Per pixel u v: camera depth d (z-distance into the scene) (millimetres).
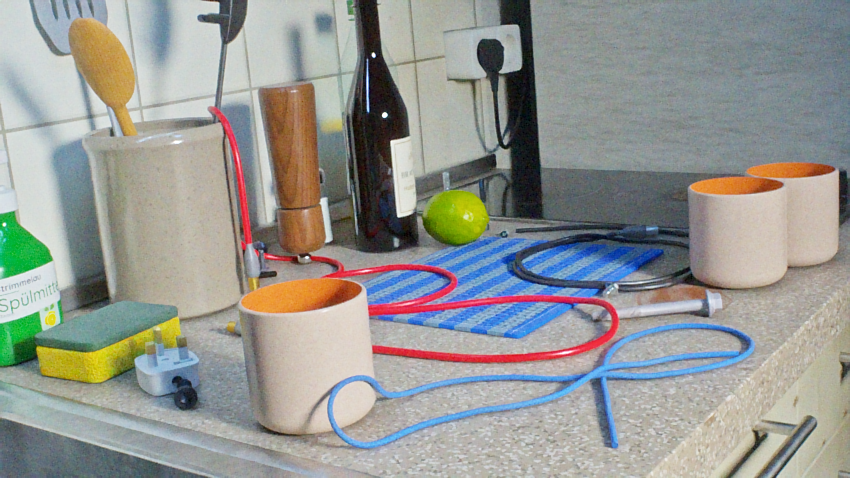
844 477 1039
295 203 1044
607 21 1409
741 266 858
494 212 1224
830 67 1257
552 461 589
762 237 853
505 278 951
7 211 826
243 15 933
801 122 1292
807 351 787
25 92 931
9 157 923
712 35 1331
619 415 643
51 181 958
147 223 890
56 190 963
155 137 874
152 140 874
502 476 576
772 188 899
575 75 1454
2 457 731
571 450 601
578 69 1450
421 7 1391
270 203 1188
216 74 1111
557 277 941
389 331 841
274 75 1180
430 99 1421
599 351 756
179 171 888
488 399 686
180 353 755
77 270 987
